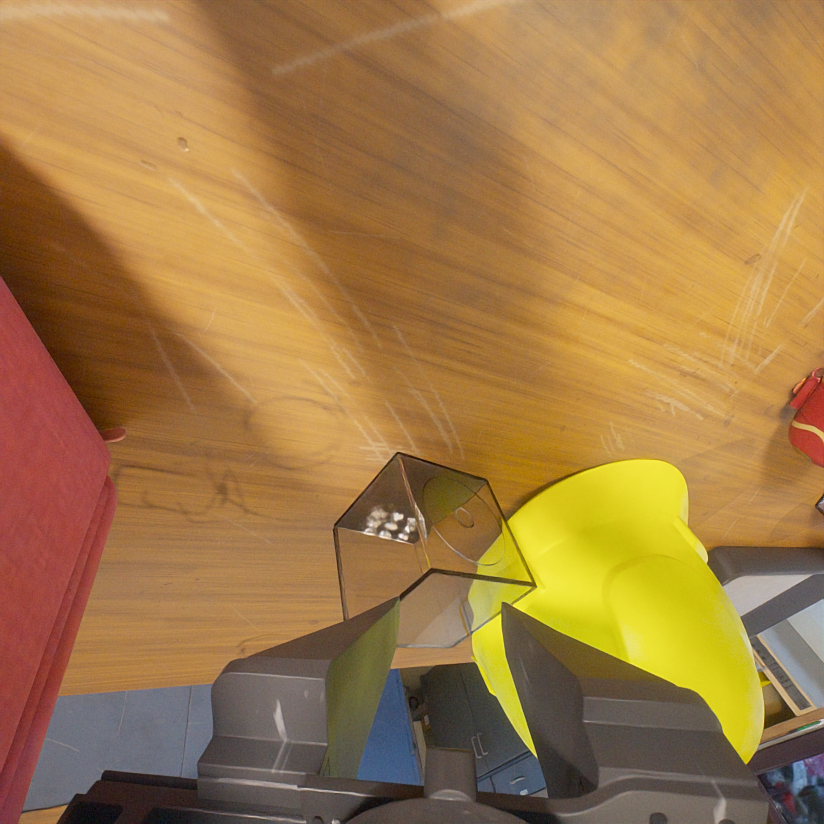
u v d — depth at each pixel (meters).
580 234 0.186
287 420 0.219
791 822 1.888
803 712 1.657
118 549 0.256
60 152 0.130
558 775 0.113
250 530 0.272
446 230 0.172
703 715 0.092
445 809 0.074
